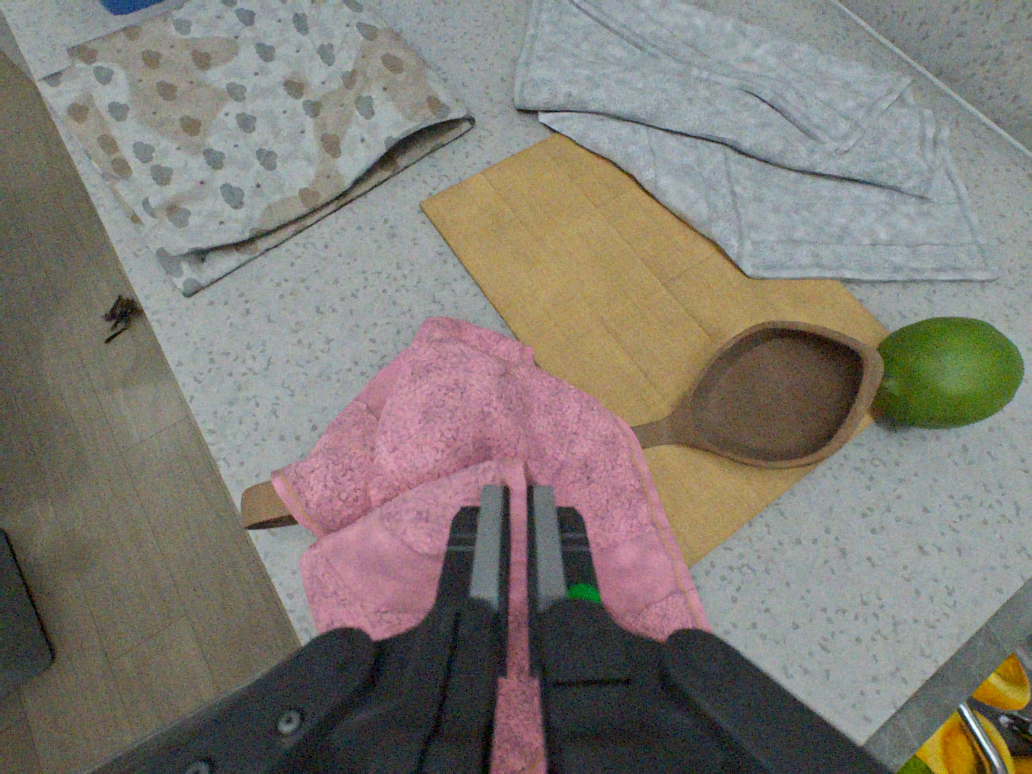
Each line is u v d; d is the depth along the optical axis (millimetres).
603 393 284
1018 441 285
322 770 72
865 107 342
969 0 343
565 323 299
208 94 352
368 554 159
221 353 291
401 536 150
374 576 160
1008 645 247
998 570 260
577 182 336
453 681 66
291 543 256
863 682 241
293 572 251
